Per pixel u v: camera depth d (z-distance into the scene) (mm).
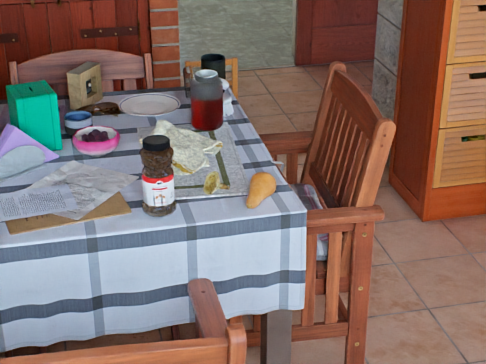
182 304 2262
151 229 2143
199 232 2179
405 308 3207
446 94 3530
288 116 4839
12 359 1510
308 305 2650
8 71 3674
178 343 1578
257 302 2308
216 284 2248
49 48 3670
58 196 2281
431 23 3504
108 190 2314
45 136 2507
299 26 5447
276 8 6765
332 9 5462
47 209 2218
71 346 3007
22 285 2128
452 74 3498
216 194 2294
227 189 2310
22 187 2338
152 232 2148
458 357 2956
